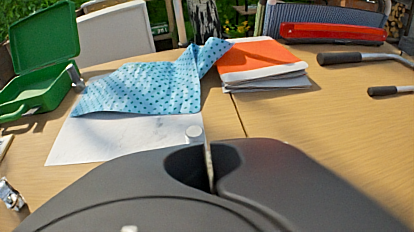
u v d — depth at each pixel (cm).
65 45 48.4
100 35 145.1
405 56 45.4
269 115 30.6
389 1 41.3
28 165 26.7
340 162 22.4
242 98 34.4
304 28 46.7
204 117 31.7
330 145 24.7
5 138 31.6
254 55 40.2
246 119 30.4
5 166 26.7
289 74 34.6
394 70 38.7
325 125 27.6
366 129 25.8
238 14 244.1
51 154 28.3
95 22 137.0
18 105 35.6
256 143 6.4
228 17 267.5
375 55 40.8
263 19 51.4
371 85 34.3
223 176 8.1
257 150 5.5
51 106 37.3
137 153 7.5
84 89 43.2
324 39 48.5
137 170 5.2
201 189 8.8
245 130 29.6
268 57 39.1
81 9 186.7
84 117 34.9
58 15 45.2
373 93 30.4
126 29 150.8
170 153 6.7
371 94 30.8
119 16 141.9
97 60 156.7
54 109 38.3
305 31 47.2
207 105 33.9
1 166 26.7
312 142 25.6
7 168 26.3
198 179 8.6
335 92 33.4
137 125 31.7
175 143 28.1
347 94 32.7
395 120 26.1
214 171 9.0
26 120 37.0
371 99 30.9
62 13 45.1
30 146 30.3
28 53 48.2
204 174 9.1
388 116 27.0
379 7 46.6
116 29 147.5
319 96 33.0
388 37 239.5
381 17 48.1
